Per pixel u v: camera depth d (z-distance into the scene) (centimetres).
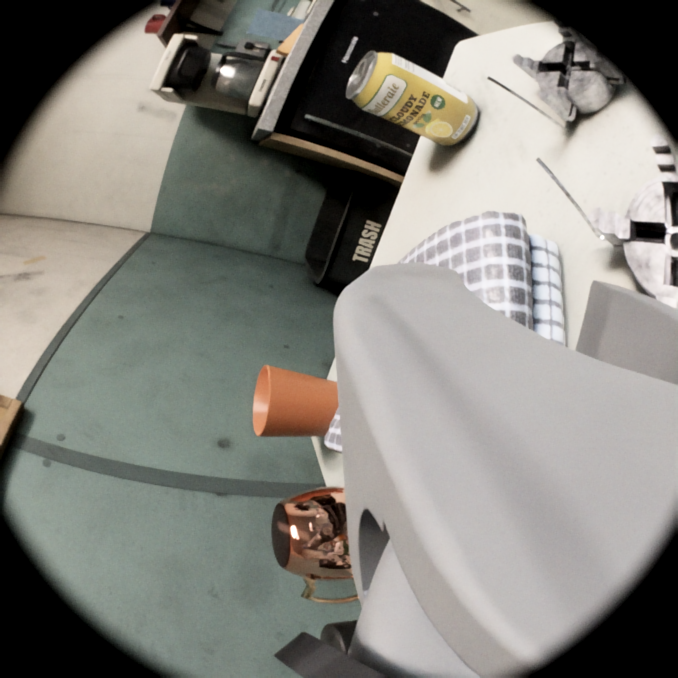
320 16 55.3
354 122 75.4
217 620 25.0
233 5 83.3
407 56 68.0
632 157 12.6
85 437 37.8
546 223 19.5
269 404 33.8
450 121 25.7
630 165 12.8
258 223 138.4
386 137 79.3
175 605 24.5
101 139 97.7
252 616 27.0
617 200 14.1
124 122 98.0
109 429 41.4
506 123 23.1
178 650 19.6
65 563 21.2
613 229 12.1
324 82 68.1
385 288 6.4
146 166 111.5
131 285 81.5
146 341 63.7
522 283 15.2
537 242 17.4
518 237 15.7
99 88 84.6
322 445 47.0
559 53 14.3
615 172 14.0
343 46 63.5
